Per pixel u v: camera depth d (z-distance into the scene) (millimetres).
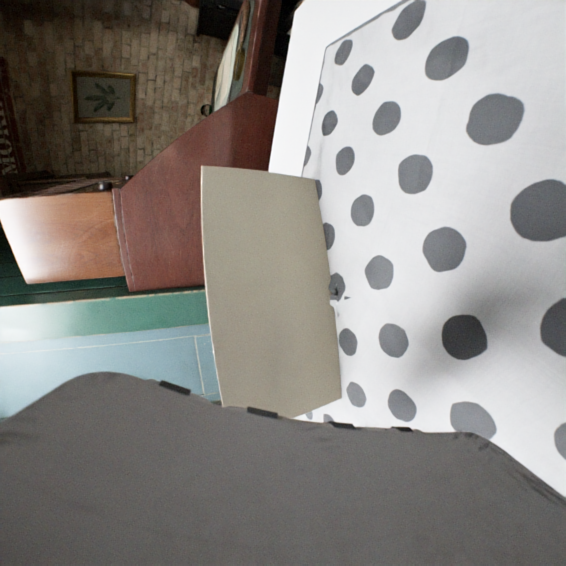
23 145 1056
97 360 555
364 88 124
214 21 922
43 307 378
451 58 68
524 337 62
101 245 450
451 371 93
